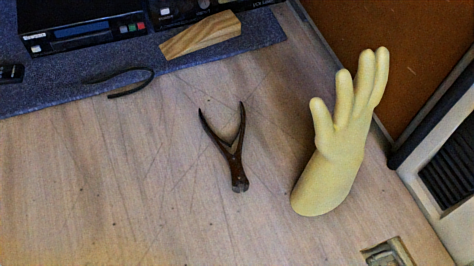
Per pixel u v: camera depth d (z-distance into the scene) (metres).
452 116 0.624
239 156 0.779
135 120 0.843
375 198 0.755
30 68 0.909
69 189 0.756
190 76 0.911
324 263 0.688
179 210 0.737
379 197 0.757
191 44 0.926
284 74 0.919
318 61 0.942
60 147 0.805
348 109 0.507
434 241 0.712
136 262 0.685
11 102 0.853
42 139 0.815
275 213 0.736
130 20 0.908
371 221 0.731
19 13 0.882
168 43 0.945
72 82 0.888
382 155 0.806
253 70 0.924
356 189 0.765
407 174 0.762
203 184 0.766
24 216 0.726
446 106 0.616
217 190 0.759
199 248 0.699
